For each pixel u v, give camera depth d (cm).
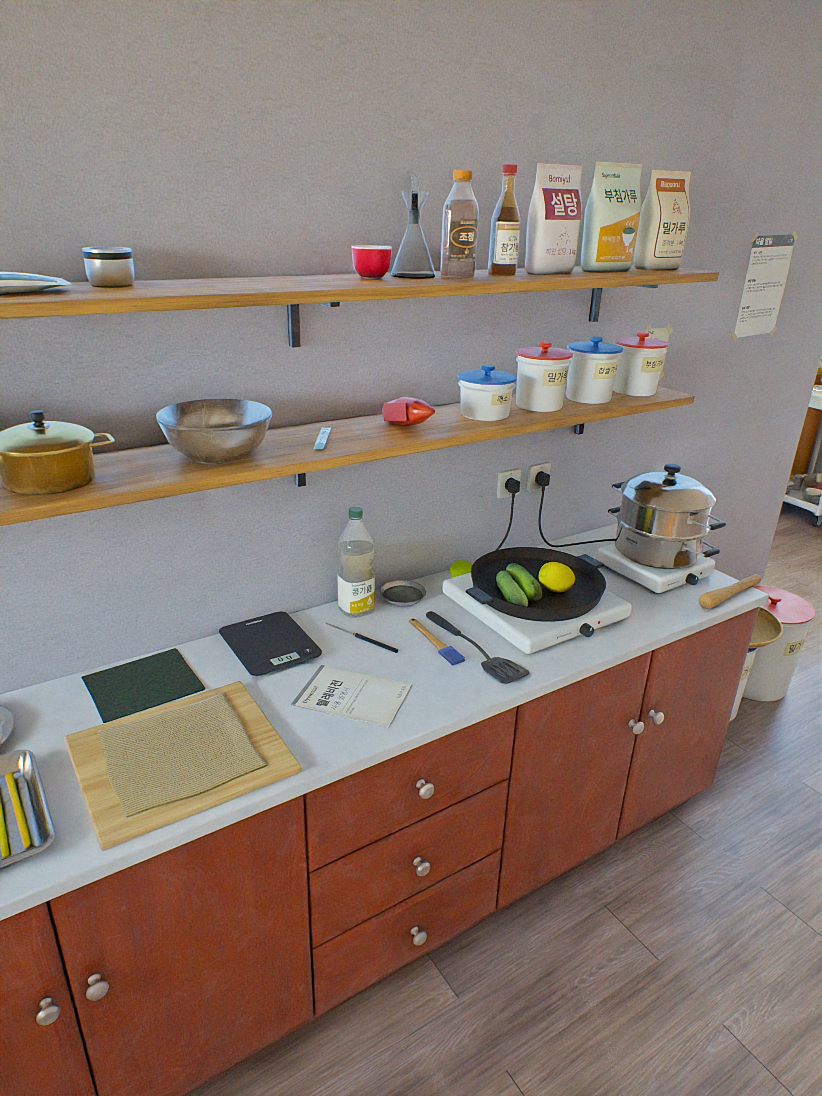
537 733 166.3
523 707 159.8
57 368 134.3
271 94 136.4
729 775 250.5
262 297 125.3
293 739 140.6
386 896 158.6
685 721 202.4
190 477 132.5
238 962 141.0
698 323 224.6
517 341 189.4
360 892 153.2
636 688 182.0
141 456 142.0
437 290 143.2
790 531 438.5
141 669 159.1
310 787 132.1
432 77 151.5
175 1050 140.7
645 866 215.4
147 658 162.8
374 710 148.6
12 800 123.4
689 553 194.5
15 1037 119.0
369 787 142.4
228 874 130.9
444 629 177.6
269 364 155.7
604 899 204.9
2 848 114.6
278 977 149.1
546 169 159.4
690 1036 172.4
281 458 143.3
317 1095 159.0
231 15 128.4
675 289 213.6
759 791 244.2
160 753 133.4
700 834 226.9
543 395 177.7
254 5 129.7
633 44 174.7
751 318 237.3
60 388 135.8
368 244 157.6
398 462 183.4
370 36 142.0
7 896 108.4
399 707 149.8
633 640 175.6
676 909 202.7
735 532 281.4
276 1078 161.8
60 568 148.2
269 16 131.6
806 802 240.4
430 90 152.3
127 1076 136.3
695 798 240.4
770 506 288.0
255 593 175.2
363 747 139.2
